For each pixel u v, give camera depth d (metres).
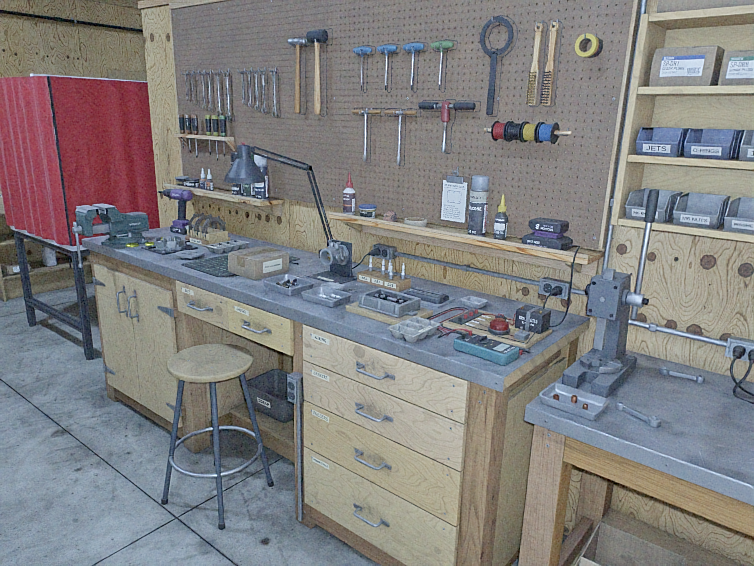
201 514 2.304
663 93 1.527
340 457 1.997
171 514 2.300
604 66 1.768
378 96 2.333
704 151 1.508
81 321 3.610
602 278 1.582
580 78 1.820
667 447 1.352
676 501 1.347
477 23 2.000
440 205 2.233
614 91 1.764
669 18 1.483
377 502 1.923
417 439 1.748
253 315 2.150
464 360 1.604
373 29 2.282
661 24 1.560
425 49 2.152
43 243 3.741
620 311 1.599
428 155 2.239
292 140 2.702
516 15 1.908
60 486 2.454
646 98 1.640
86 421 2.963
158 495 2.411
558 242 1.866
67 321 3.747
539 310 1.802
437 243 2.303
